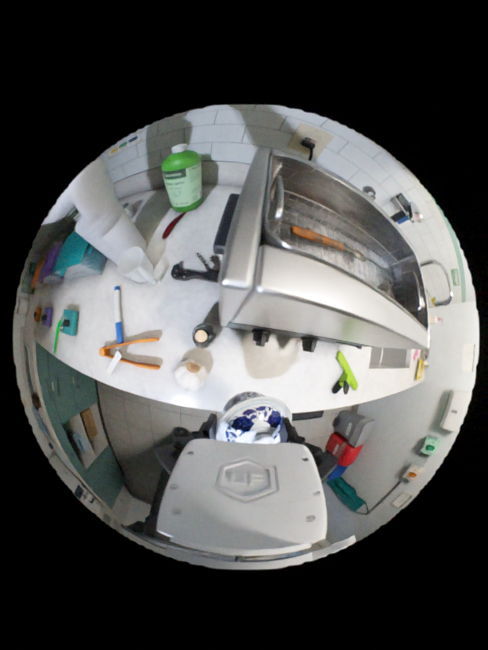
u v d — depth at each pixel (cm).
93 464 44.9
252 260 6.3
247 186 6.2
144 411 107.8
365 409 121.5
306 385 33.7
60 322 21.1
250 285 6.3
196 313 29.9
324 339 24.9
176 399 29.1
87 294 24.5
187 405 29.5
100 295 25.6
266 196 6.4
